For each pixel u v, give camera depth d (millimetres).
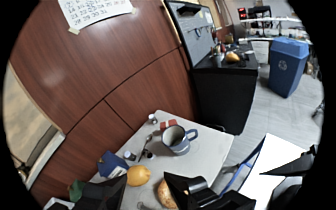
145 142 400
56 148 217
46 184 153
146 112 537
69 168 263
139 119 513
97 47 296
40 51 138
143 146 386
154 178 258
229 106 660
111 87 380
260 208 94
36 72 147
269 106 850
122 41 359
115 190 64
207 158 245
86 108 319
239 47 702
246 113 570
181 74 685
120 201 66
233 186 527
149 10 392
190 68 687
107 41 315
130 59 410
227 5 1864
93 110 340
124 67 400
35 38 104
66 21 169
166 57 556
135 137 450
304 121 374
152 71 510
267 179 152
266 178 157
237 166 636
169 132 304
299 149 118
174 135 321
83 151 319
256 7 881
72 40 217
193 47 645
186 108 817
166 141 291
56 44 177
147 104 532
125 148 416
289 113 588
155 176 263
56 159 222
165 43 526
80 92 292
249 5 1352
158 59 519
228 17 2202
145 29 416
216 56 539
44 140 272
